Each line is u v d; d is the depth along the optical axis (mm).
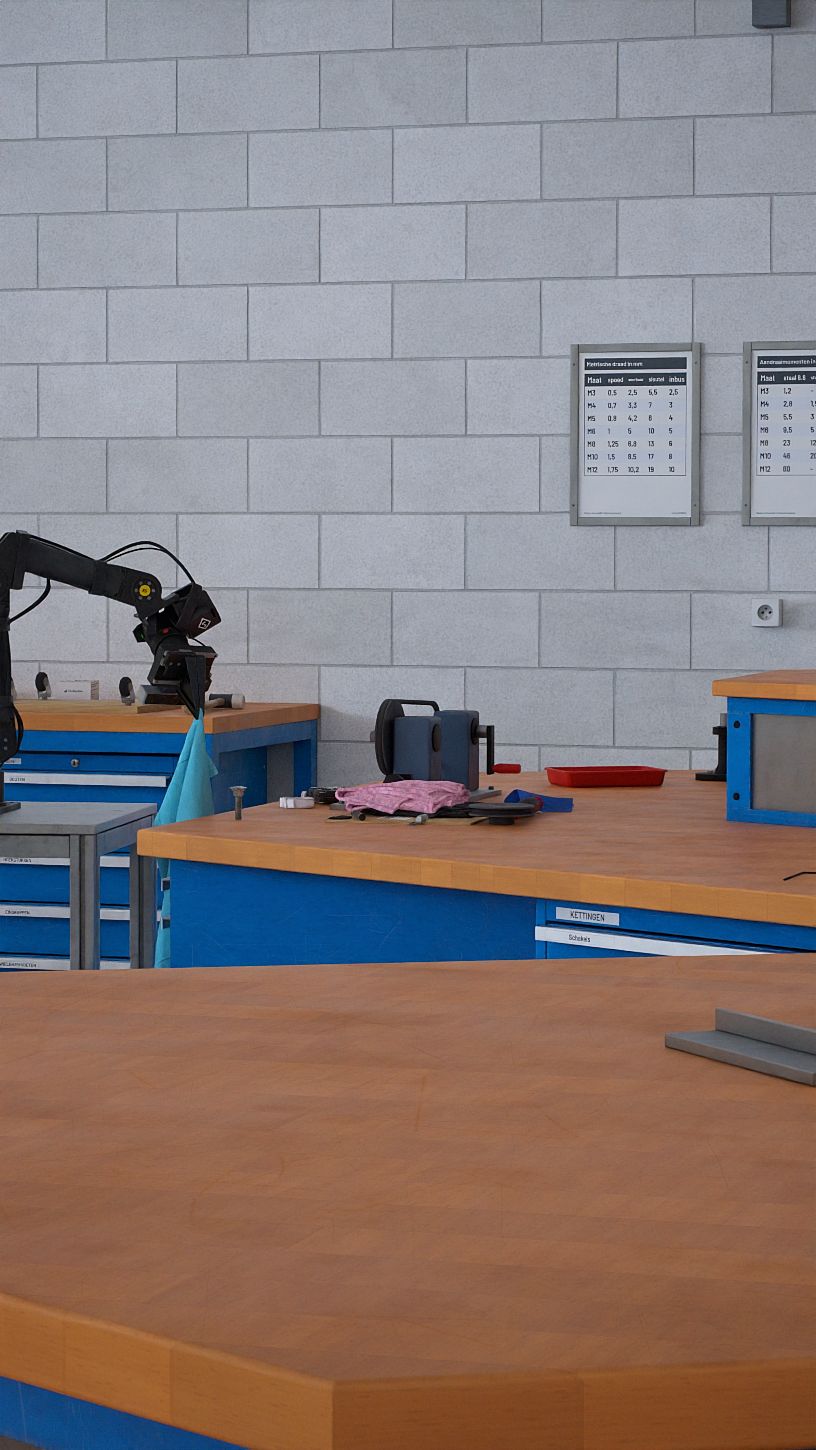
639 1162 1261
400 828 5552
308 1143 1300
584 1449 945
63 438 9595
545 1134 1321
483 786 6514
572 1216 1160
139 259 9506
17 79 9587
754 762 5681
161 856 5475
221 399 9454
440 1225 1144
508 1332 989
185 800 5784
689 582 9095
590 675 9185
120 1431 1032
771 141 8979
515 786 6516
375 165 9296
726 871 4837
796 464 8993
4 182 9612
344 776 9399
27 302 9608
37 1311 1025
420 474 9297
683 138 9047
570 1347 971
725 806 6033
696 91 9031
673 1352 965
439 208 9249
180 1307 1021
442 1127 1336
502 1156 1273
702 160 9035
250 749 9200
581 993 1734
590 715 9189
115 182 9516
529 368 9196
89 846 5612
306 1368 946
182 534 9505
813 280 8963
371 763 9374
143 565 9542
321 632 9400
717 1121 1351
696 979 1791
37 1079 1453
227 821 5683
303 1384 938
